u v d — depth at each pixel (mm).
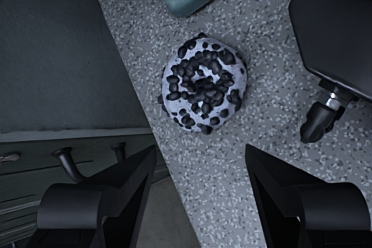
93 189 105
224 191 291
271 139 273
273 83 273
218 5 295
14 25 281
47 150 305
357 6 139
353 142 246
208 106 263
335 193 100
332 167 252
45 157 324
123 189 123
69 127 278
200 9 303
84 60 343
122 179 128
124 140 396
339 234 95
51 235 98
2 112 231
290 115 266
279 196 120
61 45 322
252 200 280
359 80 140
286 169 134
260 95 278
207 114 268
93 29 388
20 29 285
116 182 125
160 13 323
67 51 326
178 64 275
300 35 151
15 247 1134
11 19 282
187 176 308
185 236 1325
